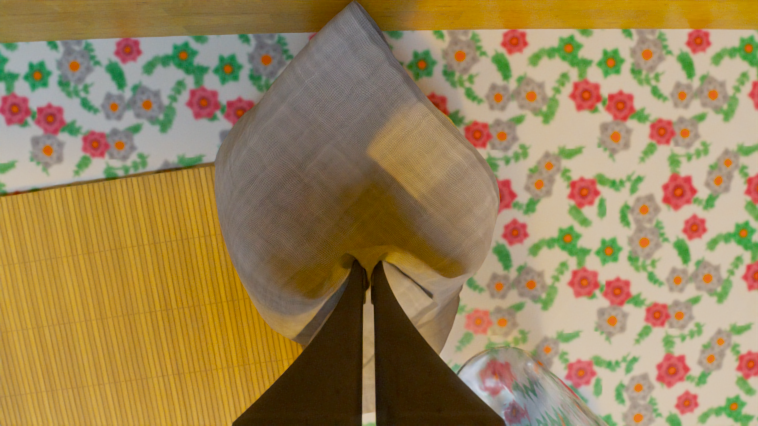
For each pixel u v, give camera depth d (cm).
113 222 25.2
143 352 25.8
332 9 21.8
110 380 25.9
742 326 26.9
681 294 26.6
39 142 25.2
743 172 26.1
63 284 25.4
